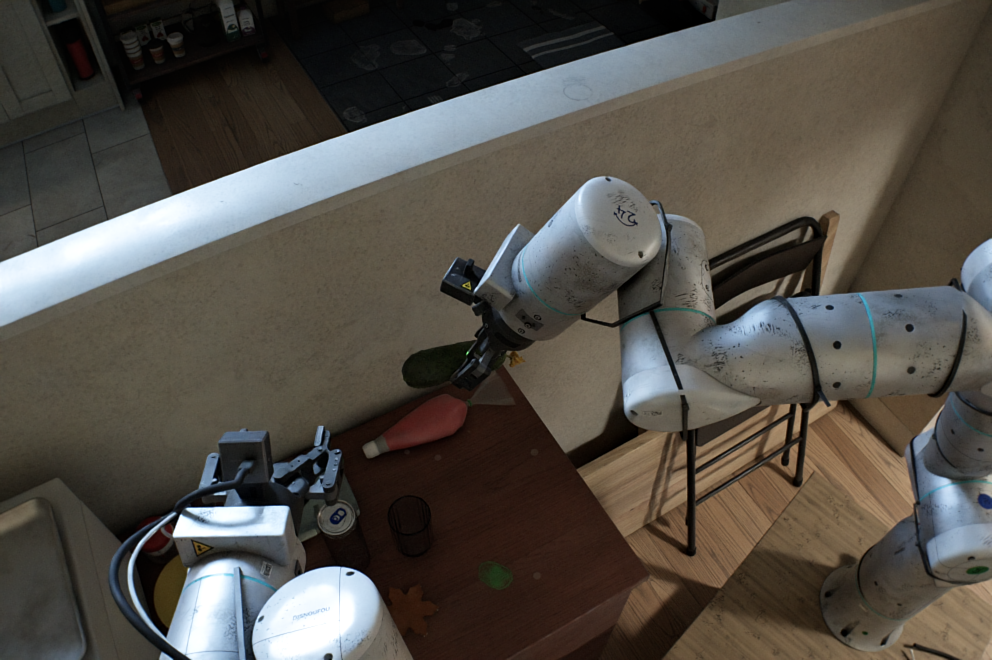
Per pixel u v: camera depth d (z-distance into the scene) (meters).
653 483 1.947
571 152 1.120
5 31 2.846
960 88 1.594
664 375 0.689
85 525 0.965
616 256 0.688
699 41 1.181
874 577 1.099
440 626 1.095
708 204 1.423
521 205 1.147
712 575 1.987
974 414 0.823
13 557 0.859
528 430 1.312
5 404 0.890
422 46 3.678
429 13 3.897
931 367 0.651
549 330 0.817
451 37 3.733
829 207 1.713
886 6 1.289
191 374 1.033
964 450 0.874
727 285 1.606
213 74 3.550
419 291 1.166
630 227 0.703
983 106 1.560
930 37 1.418
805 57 1.250
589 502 1.225
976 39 1.511
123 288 0.863
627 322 0.744
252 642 0.509
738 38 1.191
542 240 0.751
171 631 0.532
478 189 1.075
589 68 1.123
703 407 0.690
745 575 1.292
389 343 1.218
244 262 0.946
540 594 1.127
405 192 1.007
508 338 0.866
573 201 0.708
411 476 1.255
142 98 3.383
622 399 1.850
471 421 1.324
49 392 0.917
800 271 1.882
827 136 1.478
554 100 1.067
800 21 1.237
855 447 2.234
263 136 3.216
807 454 2.221
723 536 2.059
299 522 0.687
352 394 1.263
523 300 0.793
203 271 0.920
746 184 1.444
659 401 0.686
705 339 0.697
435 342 1.282
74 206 2.946
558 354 1.527
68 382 0.923
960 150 1.657
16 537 0.876
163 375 1.006
